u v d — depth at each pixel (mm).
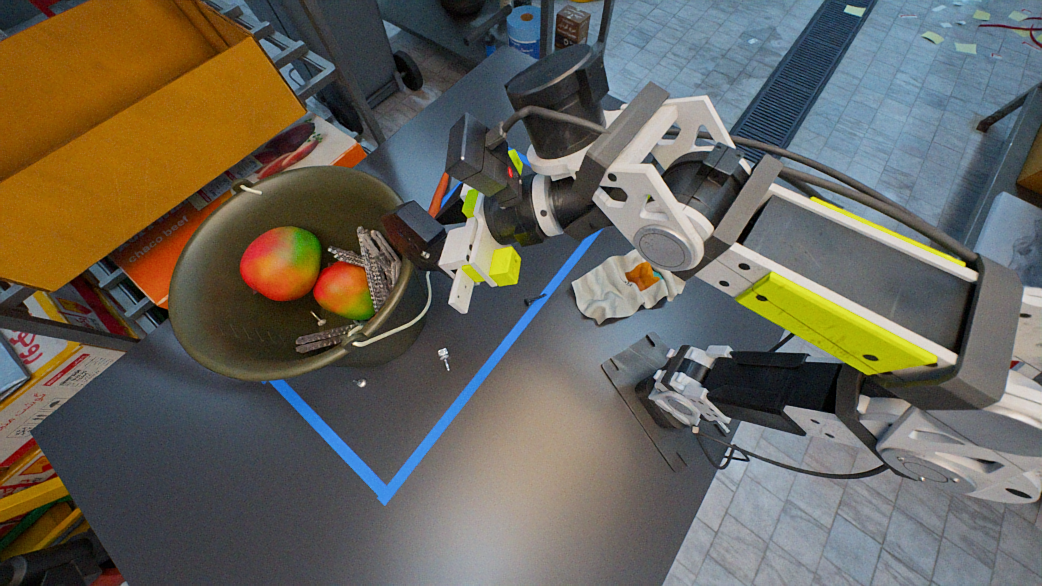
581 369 600
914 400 176
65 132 722
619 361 595
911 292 177
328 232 578
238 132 669
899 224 1536
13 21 2230
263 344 472
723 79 1936
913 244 187
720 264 206
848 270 185
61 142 725
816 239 194
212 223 456
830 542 1074
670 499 520
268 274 466
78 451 559
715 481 1145
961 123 1775
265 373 371
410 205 349
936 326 169
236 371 372
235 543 506
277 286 478
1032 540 1068
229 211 466
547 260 688
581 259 688
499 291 662
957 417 170
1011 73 1921
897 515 1099
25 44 627
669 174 227
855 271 184
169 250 759
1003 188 1339
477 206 296
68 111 709
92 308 1011
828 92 1881
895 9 2174
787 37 2077
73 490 537
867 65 1965
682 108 211
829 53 2012
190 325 402
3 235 505
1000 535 1074
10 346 862
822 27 2116
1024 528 1081
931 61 1971
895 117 1799
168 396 592
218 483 538
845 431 258
